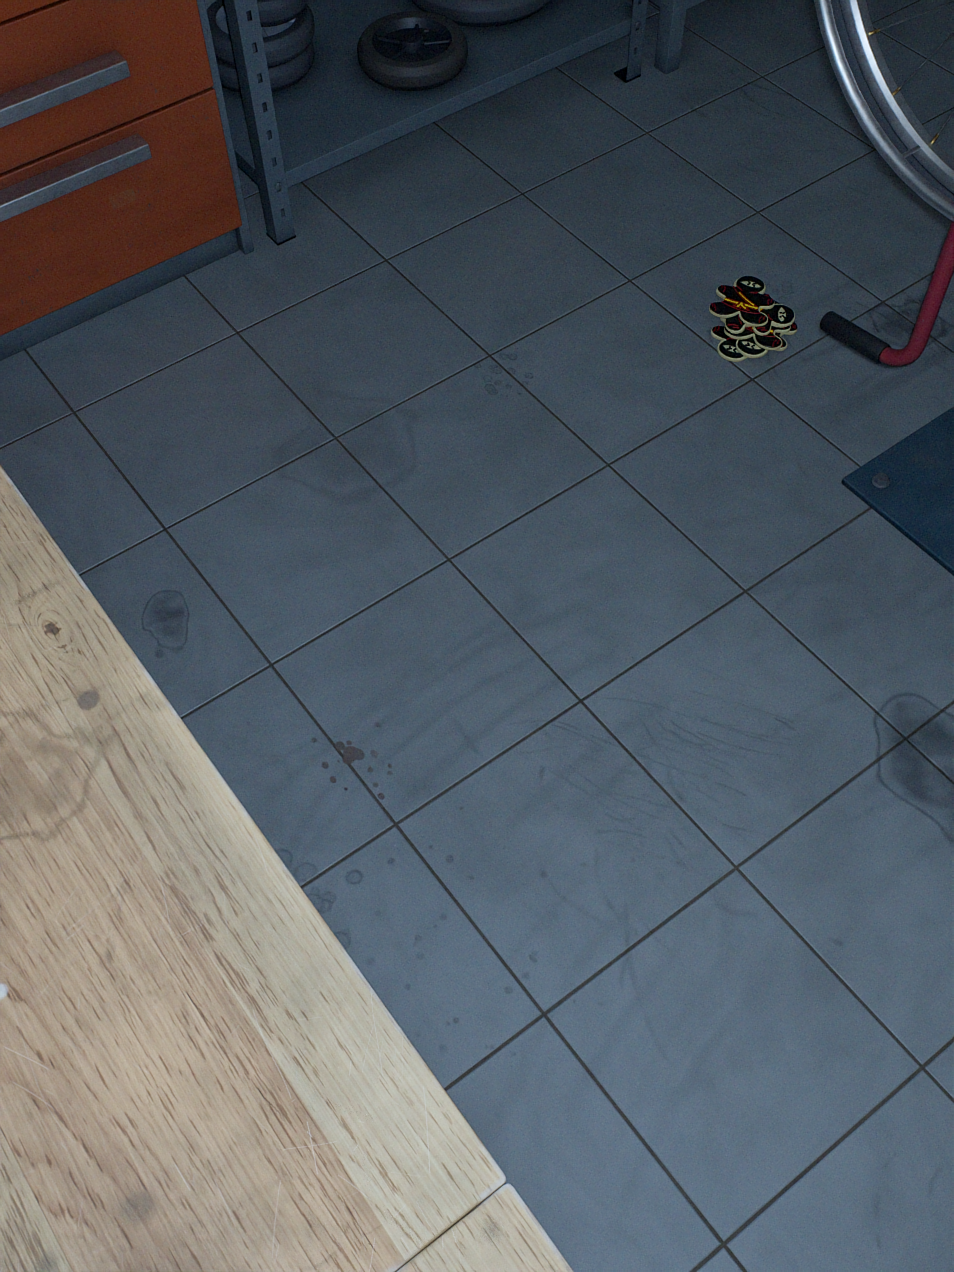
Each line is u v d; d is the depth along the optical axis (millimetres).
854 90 1348
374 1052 552
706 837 1567
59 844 611
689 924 1503
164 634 1753
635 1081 1400
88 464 1935
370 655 1727
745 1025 1433
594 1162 1353
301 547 1836
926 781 1605
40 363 2062
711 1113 1380
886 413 1968
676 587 1784
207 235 2100
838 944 1486
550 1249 507
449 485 1899
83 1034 559
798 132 2383
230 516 1872
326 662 1722
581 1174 1347
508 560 1817
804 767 1619
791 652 1719
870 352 1680
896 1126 1369
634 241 2211
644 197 2280
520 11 2345
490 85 2275
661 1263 1297
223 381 2032
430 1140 531
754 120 2407
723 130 2390
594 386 2012
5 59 1700
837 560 1807
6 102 1717
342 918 1514
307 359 2057
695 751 1635
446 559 1820
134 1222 515
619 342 2068
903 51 2530
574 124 2409
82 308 2094
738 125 2398
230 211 2095
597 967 1474
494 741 1648
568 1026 1436
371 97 2246
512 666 1713
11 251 1898
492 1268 503
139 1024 561
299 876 1545
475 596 1781
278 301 2138
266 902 592
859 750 1631
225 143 2001
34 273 1948
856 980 1461
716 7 2632
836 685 1688
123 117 1863
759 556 1813
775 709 1668
